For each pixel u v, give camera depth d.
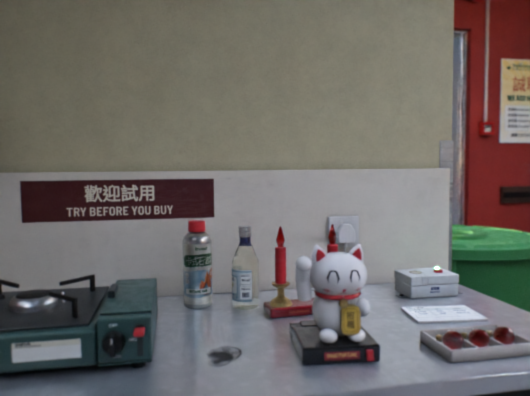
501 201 3.409
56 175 1.126
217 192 1.202
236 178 1.210
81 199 1.140
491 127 3.337
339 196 1.266
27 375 0.739
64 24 1.130
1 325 0.743
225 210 1.209
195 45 1.191
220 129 1.216
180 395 0.668
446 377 0.717
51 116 1.136
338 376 0.724
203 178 1.193
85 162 1.158
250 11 1.212
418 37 1.305
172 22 1.177
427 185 1.314
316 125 1.265
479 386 0.719
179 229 1.190
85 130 1.153
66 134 1.145
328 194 1.260
